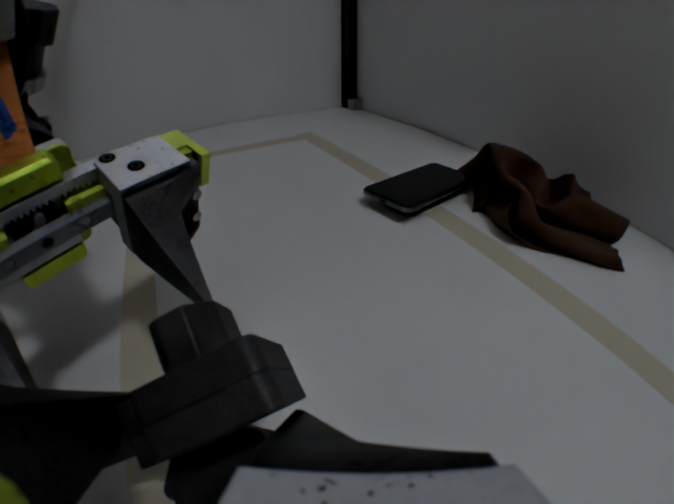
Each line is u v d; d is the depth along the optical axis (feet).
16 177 0.312
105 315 0.732
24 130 0.324
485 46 1.442
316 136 1.926
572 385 0.566
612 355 0.613
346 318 0.740
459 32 1.541
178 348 0.258
